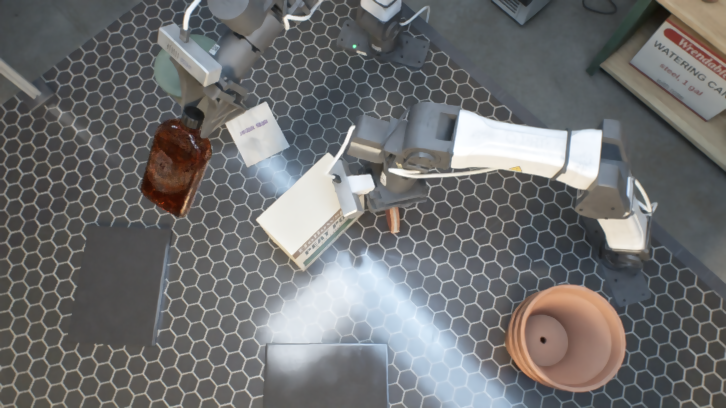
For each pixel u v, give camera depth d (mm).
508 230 1031
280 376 947
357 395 936
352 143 725
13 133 1104
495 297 994
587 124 2023
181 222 1043
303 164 1076
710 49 1683
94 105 1120
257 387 952
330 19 1175
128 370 962
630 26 1768
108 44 1164
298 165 1075
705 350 961
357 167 1072
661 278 1000
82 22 2183
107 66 1147
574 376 798
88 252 1017
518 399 941
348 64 1142
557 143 637
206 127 762
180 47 634
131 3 2207
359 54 1149
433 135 658
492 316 984
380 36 1022
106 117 1112
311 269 1013
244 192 1060
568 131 638
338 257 1019
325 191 879
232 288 1004
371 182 811
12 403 947
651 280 999
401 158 737
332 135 1094
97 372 962
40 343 978
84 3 2211
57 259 1024
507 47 2125
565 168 630
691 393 940
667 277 1001
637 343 966
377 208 815
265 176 1069
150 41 1165
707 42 1689
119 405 945
